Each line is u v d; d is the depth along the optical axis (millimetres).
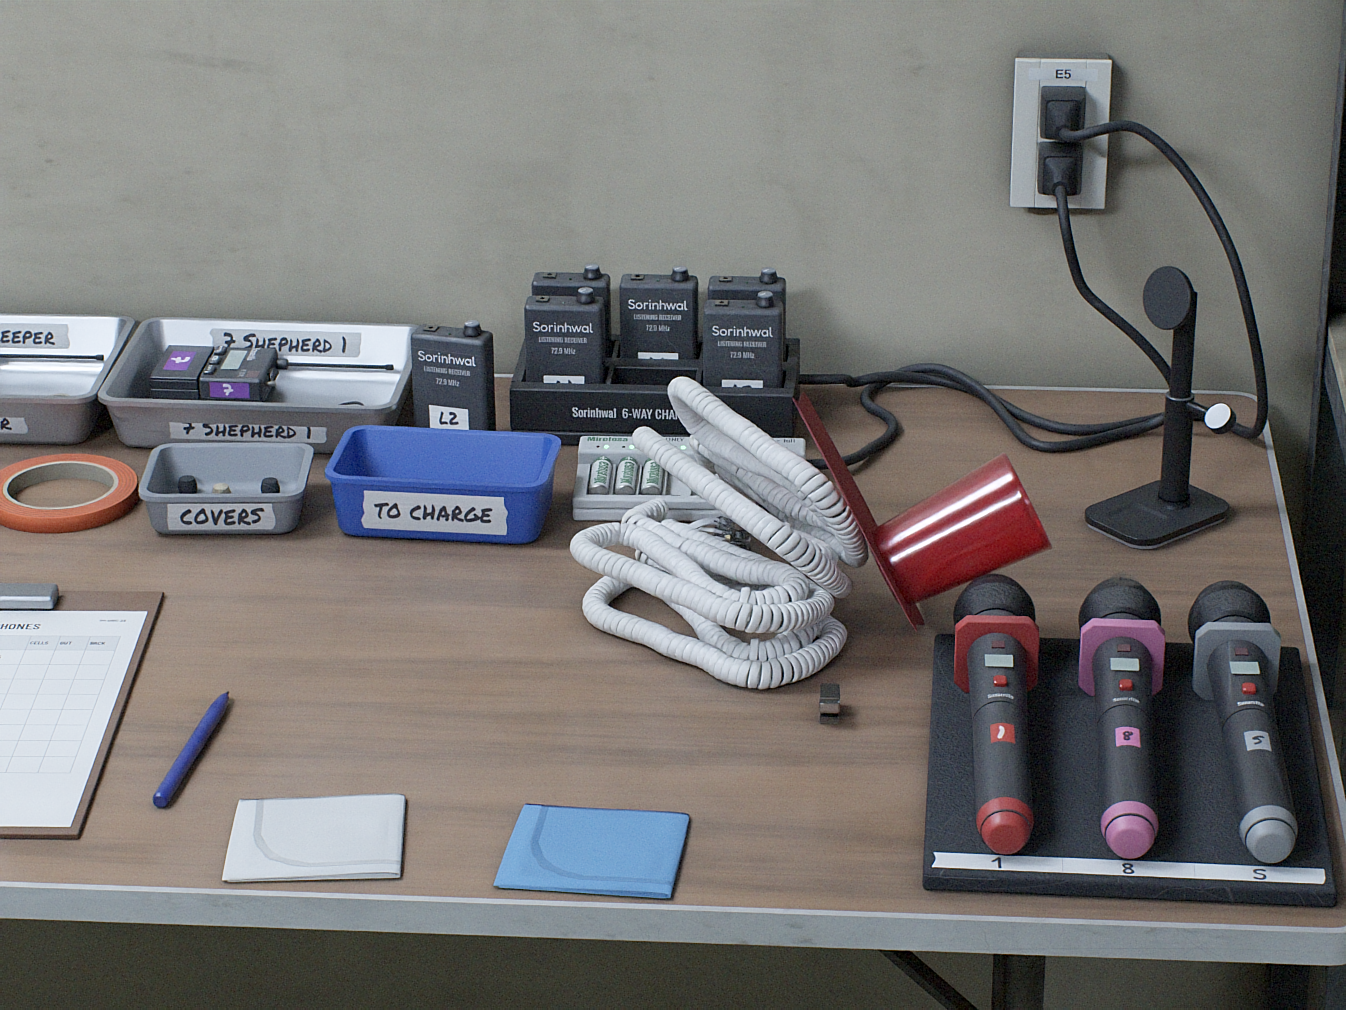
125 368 2538
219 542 2360
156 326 2613
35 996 2920
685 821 2004
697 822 2010
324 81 2542
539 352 2491
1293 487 2623
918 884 1946
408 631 2236
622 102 2531
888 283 2577
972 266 2565
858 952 2836
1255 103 2493
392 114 2549
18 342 2627
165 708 2143
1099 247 2551
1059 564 2318
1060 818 1988
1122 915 1914
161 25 2533
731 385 2490
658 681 2170
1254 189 2522
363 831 1994
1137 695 2044
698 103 2527
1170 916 1913
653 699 2149
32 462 2455
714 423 2202
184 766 2059
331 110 2552
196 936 2880
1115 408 2557
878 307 2586
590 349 2487
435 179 2569
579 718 2127
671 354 2535
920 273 2571
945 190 2541
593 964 2861
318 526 2382
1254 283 2554
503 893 1940
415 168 2566
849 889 1941
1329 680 2679
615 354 2542
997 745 1995
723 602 2137
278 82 2545
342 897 1937
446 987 2883
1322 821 1983
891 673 2178
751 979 2856
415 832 2002
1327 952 1901
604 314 2494
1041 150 2473
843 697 2149
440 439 2407
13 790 2042
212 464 2427
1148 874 1930
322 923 1945
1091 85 2470
